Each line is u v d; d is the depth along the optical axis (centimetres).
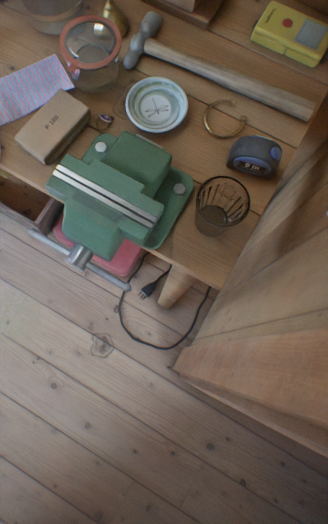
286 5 80.5
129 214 58.1
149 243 68.3
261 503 137.6
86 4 81.8
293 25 75.5
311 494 137.8
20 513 138.8
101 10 77.2
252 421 143.7
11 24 81.1
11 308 155.2
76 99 73.4
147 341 151.1
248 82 73.9
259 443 142.0
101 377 148.5
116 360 149.8
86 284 156.7
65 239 151.8
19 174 73.5
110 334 152.0
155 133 74.6
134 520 137.4
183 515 137.3
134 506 138.4
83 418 145.4
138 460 141.7
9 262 159.5
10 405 147.0
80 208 58.5
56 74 77.8
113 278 63.4
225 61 77.8
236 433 142.9
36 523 137.9
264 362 52.3
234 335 87.5
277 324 62.5
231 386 60.9
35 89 77.1
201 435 143.1
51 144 71.4
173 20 80.3
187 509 137.7
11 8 82.2
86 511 138.4
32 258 159.7
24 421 145.6
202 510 137.6
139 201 58.5
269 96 73.3
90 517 138.1
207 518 137.0
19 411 146.5
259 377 51.0
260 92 73.6
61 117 72.6
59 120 72.5
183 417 144.6
